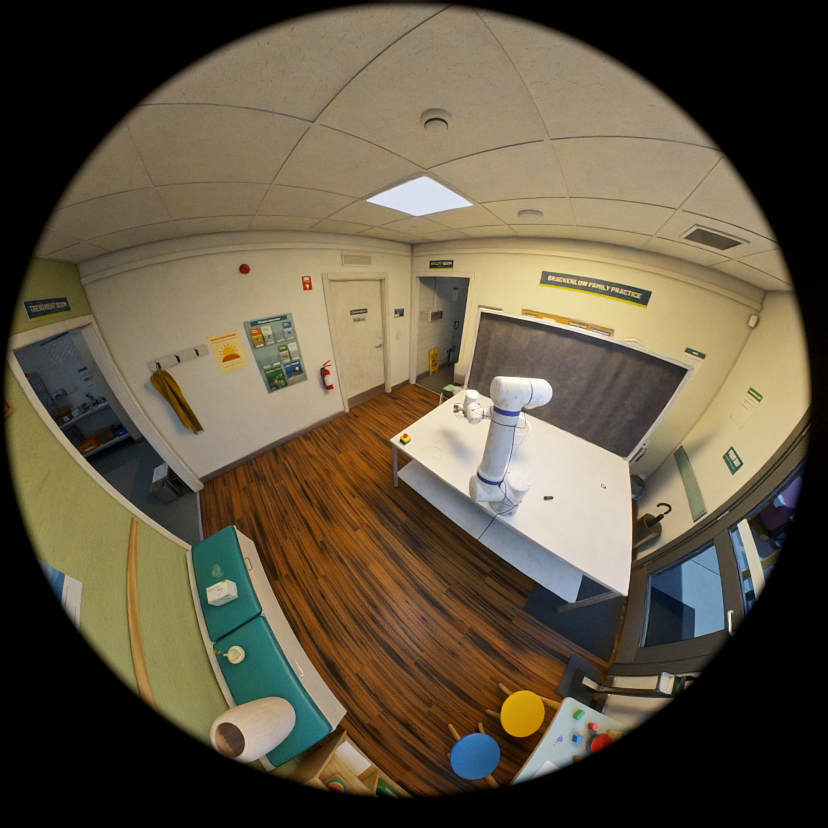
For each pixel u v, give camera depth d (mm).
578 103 198
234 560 986
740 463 532
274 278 1743
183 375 1456
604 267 1362
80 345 1198
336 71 192
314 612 1082
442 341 4461
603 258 1321
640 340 1369
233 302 1566
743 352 658
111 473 1634
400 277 2890
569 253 1511
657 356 992
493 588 1248
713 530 555
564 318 1818
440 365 4809
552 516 1060
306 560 1407
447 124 389
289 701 422
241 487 1935
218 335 1580
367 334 2982
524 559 1254
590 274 1478
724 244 369
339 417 3129
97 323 756
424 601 1199
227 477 2019
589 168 457
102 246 523
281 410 2399
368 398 3566
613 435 1428
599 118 215
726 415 773
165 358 1278
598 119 220
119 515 575
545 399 801
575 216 957
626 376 1224
